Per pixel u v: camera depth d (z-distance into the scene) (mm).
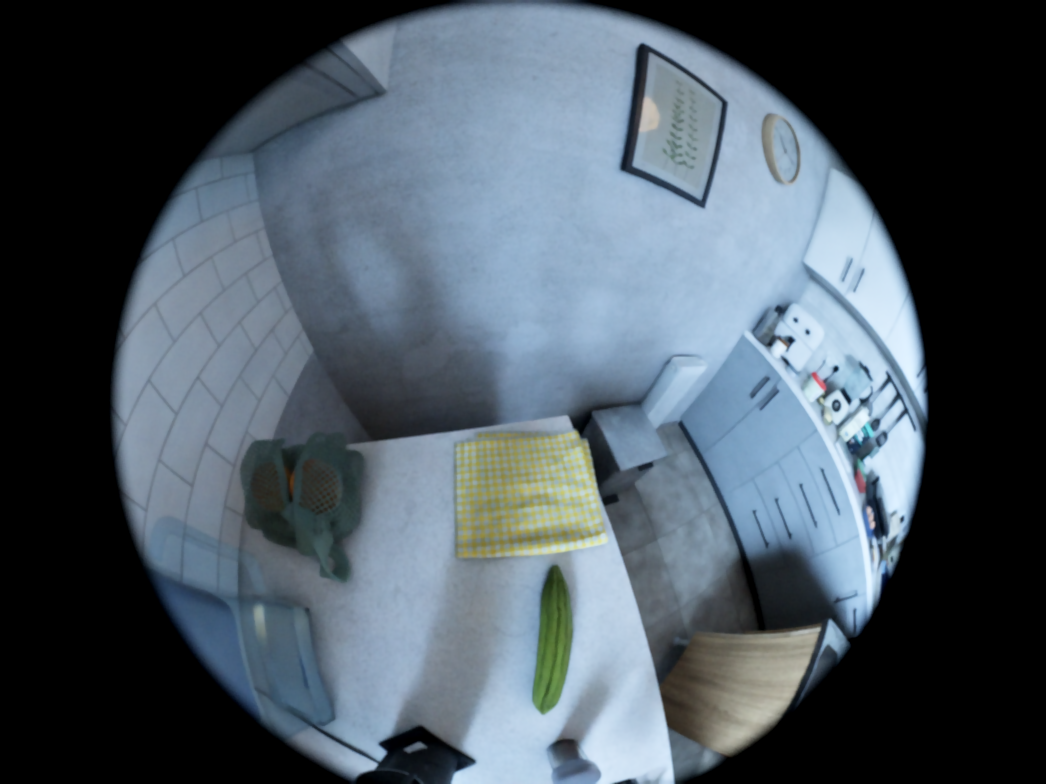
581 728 92
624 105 183
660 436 1472
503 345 682
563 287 568
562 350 749
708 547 969
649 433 920
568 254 494
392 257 405
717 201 356
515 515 273
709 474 1254
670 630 692
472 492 288
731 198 335
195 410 123
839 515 275
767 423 783
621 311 663
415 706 102
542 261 500
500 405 904
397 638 162
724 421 1080
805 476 533
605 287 586
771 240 425
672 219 423
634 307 658
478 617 195
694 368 830
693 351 901
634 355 842
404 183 288
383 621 172
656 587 861
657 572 913
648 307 665
